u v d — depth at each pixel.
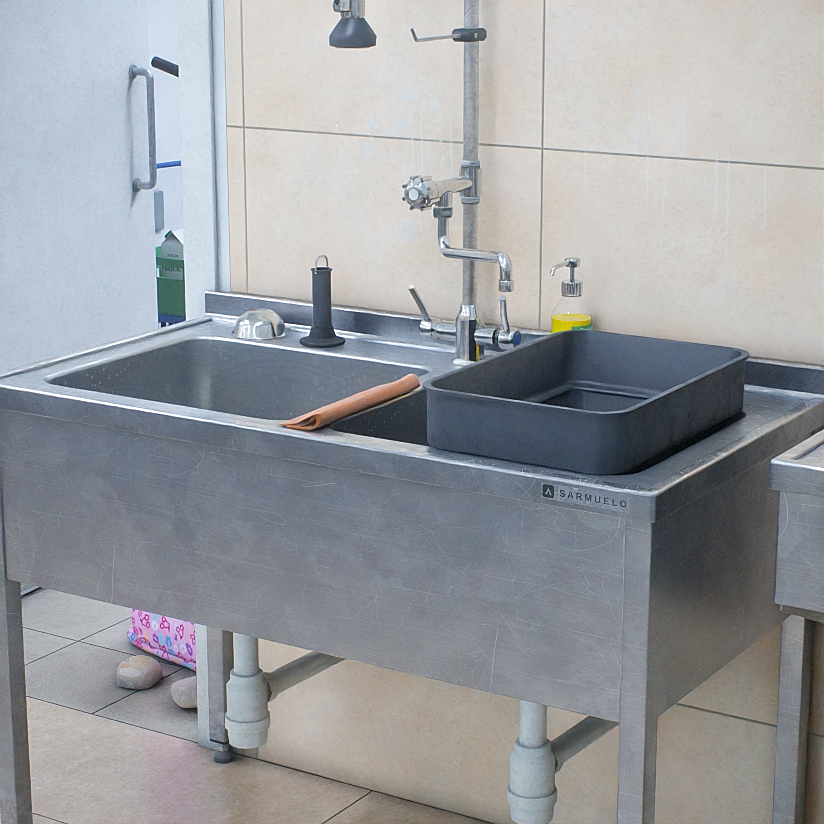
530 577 2.725
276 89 3.538
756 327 3.143
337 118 3.482
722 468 2.762
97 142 4.850
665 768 3.402
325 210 3.536
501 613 2.762
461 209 3.386
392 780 3.726
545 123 3.266
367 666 3.701
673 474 2.671
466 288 3.300
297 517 2.919
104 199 4.902
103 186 4.892
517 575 2.735
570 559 2.684
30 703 4.165
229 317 3.667
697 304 3.189
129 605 3.136
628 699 2.676
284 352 3.474
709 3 3.072
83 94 4.779
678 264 3.192
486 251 3.032
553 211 3.293
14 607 3.297
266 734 3.413
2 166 4.537
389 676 3.678
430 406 2.808
